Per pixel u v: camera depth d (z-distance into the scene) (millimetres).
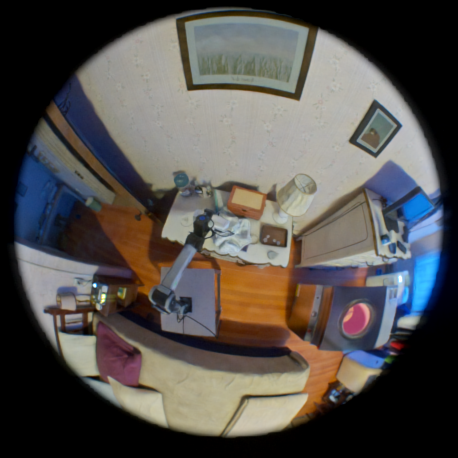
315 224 1225
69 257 613
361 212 598
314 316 857
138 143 646
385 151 312
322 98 283
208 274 799
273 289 1398
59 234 1477
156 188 1160
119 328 697
